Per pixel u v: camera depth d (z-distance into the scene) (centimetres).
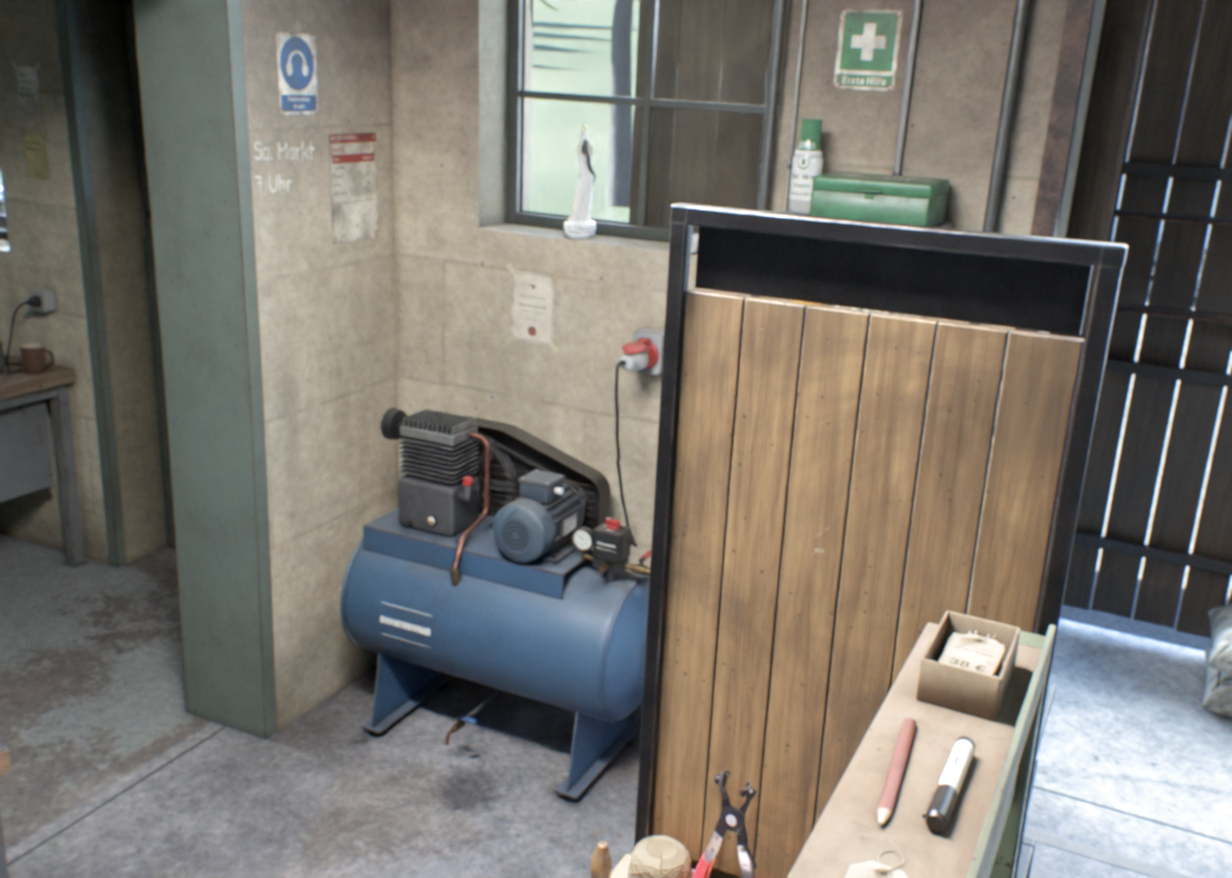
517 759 348.6
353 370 359.4
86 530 464.5
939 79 286.1
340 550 369.4
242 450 327.8
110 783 330.3
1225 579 427.2
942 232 128.2
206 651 354.7
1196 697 405.6
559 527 325.7
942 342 132.0
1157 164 399.2
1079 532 442.5
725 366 144.2
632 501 353.5
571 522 329.0
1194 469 422.3
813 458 142.2
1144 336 418.3
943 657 118.8
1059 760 363.6
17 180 431.8
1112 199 305.0
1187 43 390.9
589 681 314.3
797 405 141.4
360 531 376.9
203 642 354.3
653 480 348.5
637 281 334.3
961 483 135.1
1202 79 391.6
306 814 320.3
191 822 315.4
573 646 315.2
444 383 372.9
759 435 144.5
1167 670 423.0
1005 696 118.7
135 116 431.7
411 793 330.9
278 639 350.4
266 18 304.3
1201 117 394.4
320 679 372.2
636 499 352.7
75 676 383.7
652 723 161.4
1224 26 385.4
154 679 383.8
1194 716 393.4
